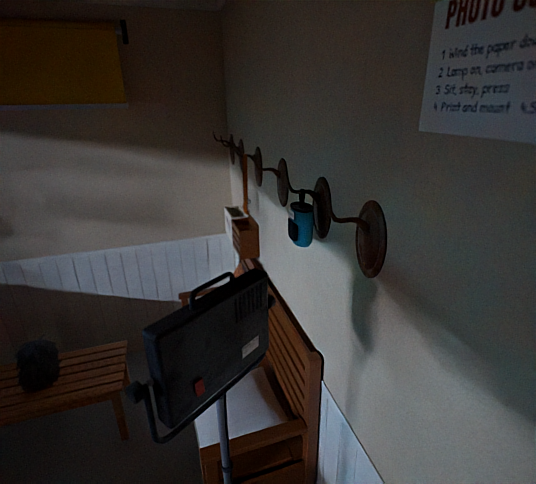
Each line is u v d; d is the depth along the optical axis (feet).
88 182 7.164
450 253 1.967
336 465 4.020
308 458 4.523
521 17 1.433
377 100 2.425
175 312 1.900
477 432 1.947
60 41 5.979
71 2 6.066
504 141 1.576
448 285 2.013
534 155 1.458
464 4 1.676
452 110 1.822
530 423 1.632
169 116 7.206
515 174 1.546
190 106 7.265
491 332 1.773
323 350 3.977
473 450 1.993
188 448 6.419
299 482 4.729
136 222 7.761
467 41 1.686
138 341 8.811
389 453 2.883
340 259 3.276
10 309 7.556
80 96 6.351
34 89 6.100
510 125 1.535
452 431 2.137
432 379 2.252
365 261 2.759
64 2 6.037
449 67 1.806
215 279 2.012
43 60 5.997
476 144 1.716
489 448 1.881
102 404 7.362
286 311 5.173
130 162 7.282
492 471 1.882
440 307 2.098
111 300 8.209
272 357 5.806
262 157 5.331
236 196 7.680
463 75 1.732
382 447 2.980
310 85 3.409
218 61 7.131
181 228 8.139
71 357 6.854
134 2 6.289
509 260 1.627
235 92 6.486
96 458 6.258
